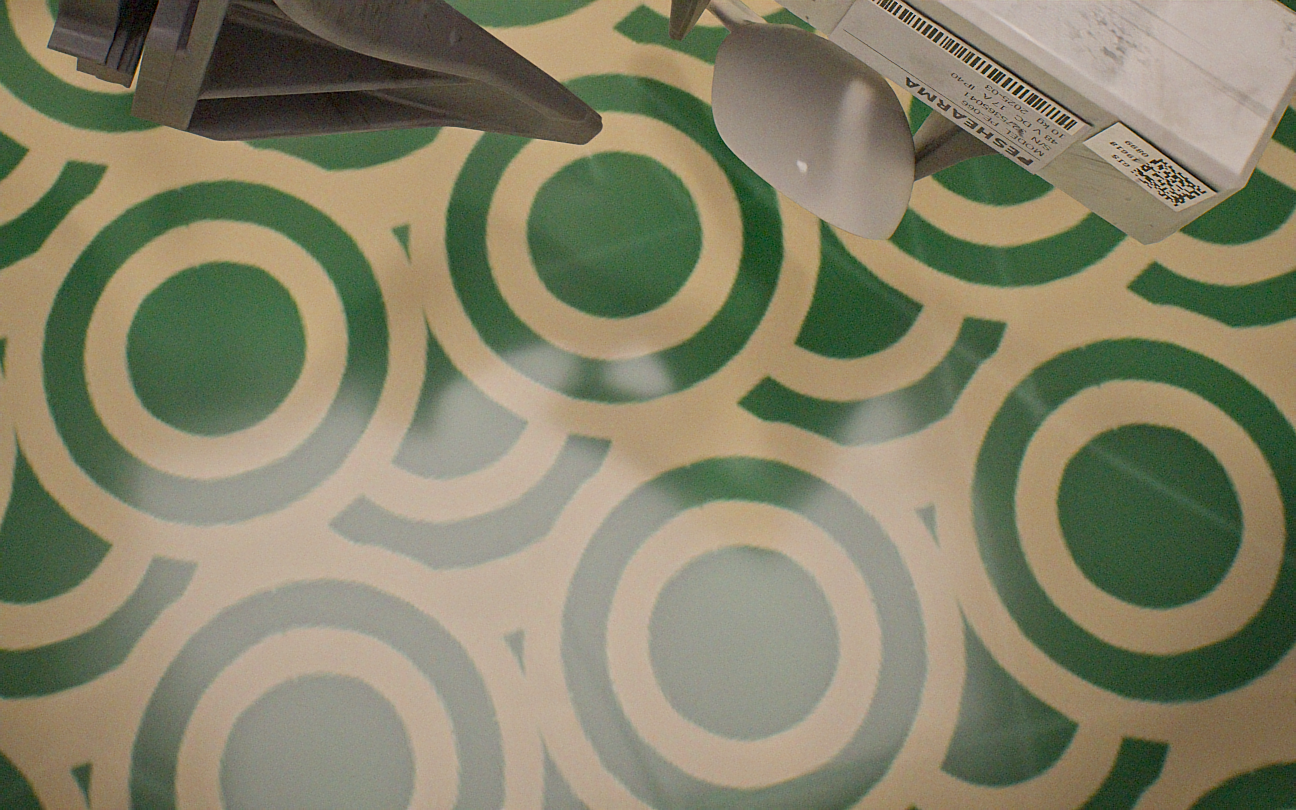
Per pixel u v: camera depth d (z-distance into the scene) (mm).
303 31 331
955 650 421
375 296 448
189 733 413
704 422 438
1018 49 212
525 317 446
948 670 419
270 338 444
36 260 450
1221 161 209
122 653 419
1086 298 449
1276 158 461
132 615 422
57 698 416
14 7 472
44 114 463
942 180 459
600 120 357
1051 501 432
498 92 342
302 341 444
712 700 417
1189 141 209
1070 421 439
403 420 437
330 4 286
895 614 423
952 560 427
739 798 410
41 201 455
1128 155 215
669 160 460
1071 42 212
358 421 437
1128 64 212
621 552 427
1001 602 424
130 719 414
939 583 426
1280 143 463
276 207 455
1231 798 410
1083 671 419
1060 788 411
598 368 442
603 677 418
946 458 435
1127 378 442
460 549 427
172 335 444
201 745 412
